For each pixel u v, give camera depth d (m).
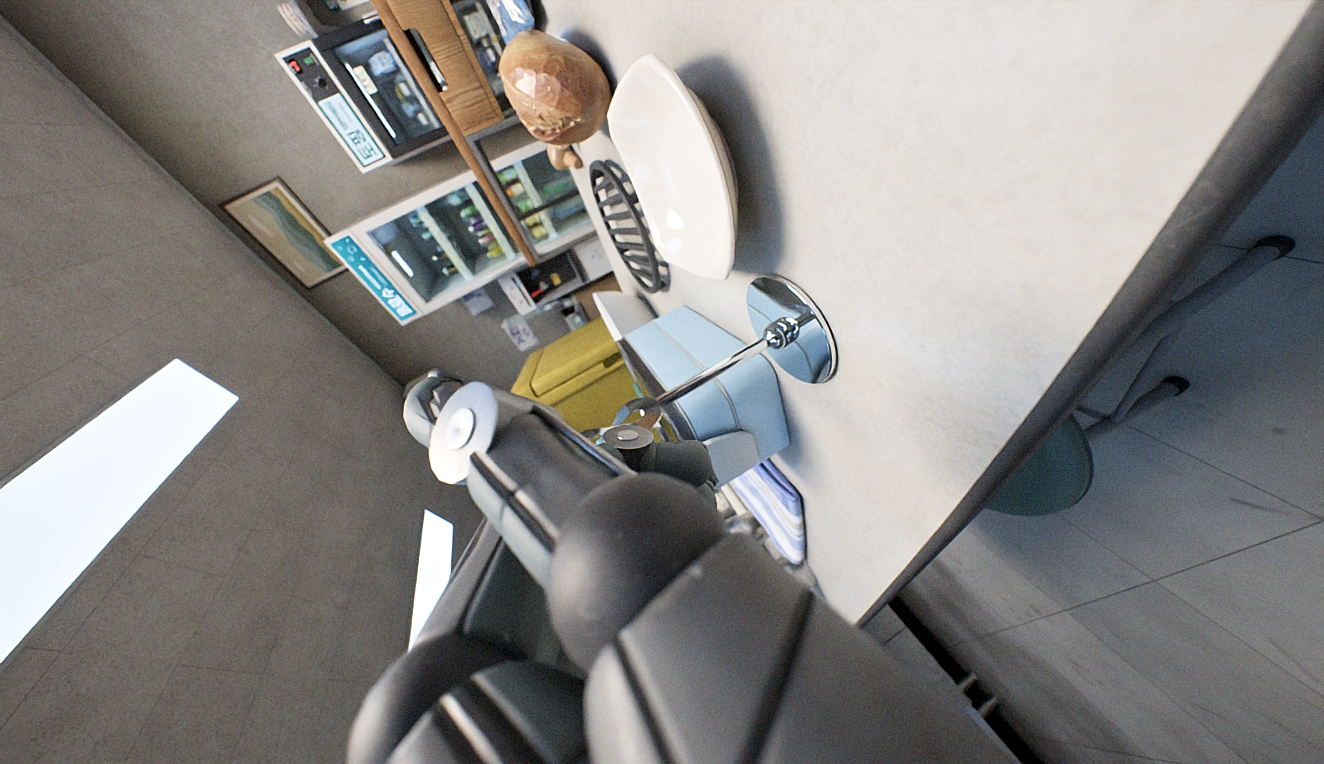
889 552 0.237
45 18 1.290
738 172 0.184
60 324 1.076
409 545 2.158
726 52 0.144
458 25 0.860
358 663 1.473
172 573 1.061
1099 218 0.068
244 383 1.651
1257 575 0.510
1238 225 0.392
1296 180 0.340
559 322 3.295
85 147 1.387
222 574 1.190
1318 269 0.351
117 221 1.398
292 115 1.827
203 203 1.845
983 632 1.333
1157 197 0.059
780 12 0.112
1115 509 0.684
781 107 0.134
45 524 0.841
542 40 0.250
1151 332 0.365
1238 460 0.481
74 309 1.131
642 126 0.225
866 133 0.108
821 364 0.196
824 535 0.356
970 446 0.130
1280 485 0.449
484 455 0.056
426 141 1.731
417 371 2.961
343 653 1.439
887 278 0.130
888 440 0.179
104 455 1.026
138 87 1.517
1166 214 0.059
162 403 1.255
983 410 0.118
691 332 0.347
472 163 1.111
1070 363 0.086
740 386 0.265
